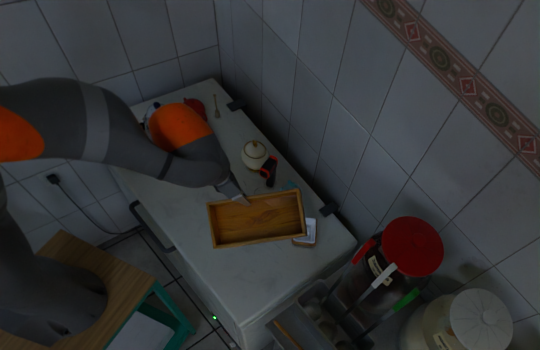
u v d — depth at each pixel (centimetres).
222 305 120.5
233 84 162.0
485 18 69.7
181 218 127.3
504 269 103.7
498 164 85.8
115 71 131.2
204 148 72.6
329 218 143.1
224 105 150.9
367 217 142.3
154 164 66.8
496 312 98.4
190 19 135.0
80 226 179.1
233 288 122.6
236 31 135.9
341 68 106.1
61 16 107.6
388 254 97.6
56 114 53.2
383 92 99.4
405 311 138.4
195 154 71.4
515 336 117.1
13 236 75.0
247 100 160.8
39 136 52.3
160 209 126.6
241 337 142.1
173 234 124.4
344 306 116.6
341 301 117.0
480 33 72.0
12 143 49.9
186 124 70.1
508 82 73.4
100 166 159.2
